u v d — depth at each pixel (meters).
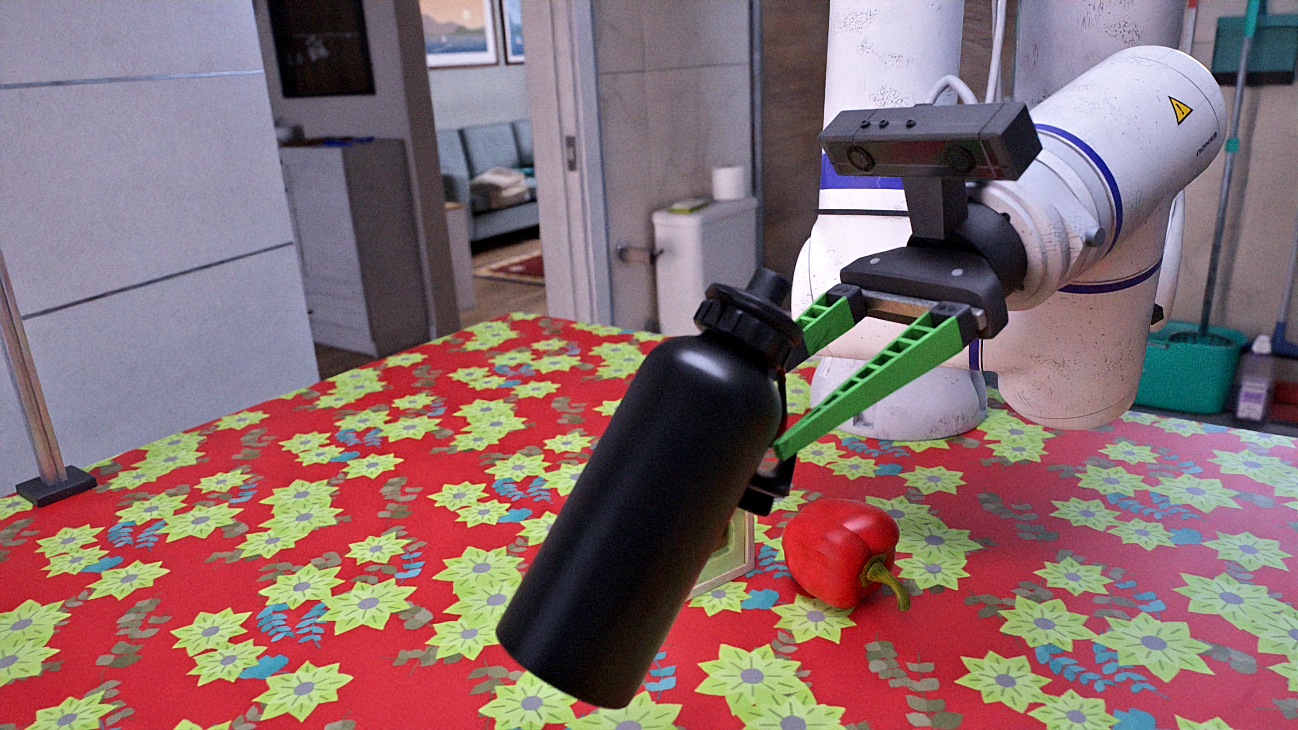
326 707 0.595
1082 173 0.490
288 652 0.654
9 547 0.826
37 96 1.174
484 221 5.988
